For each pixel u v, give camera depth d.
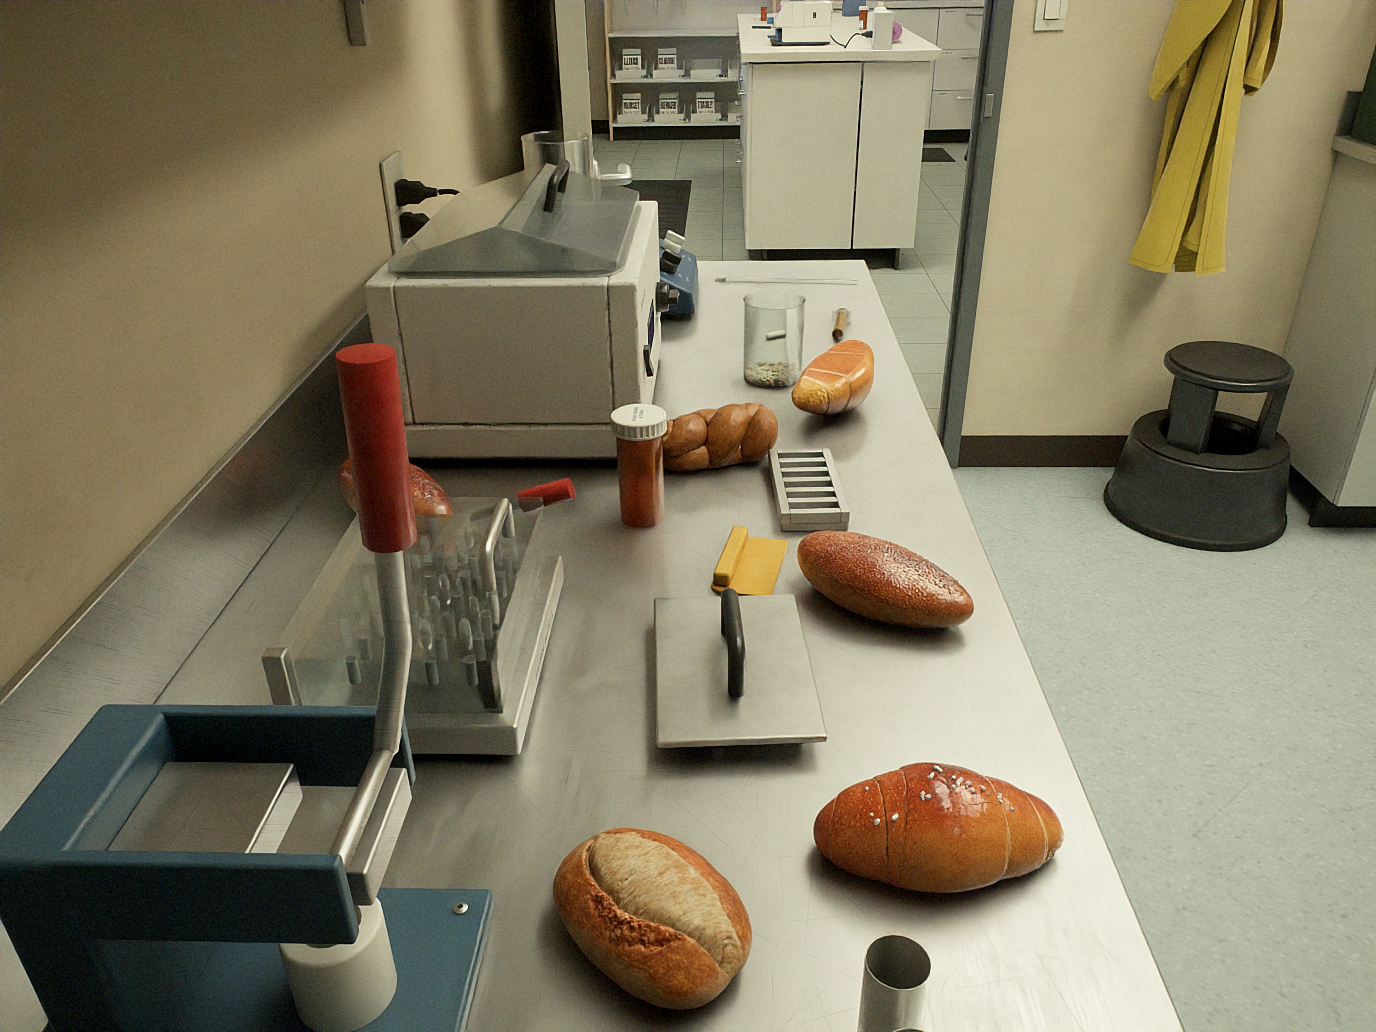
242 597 0.852
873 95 4.432
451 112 1.561
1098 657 2.245
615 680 0.750
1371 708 2.086
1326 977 1.559
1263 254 2.719
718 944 0.513
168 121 0.769
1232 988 1.545
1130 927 0.559
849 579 0.796
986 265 2.758
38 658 0.615
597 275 0.966
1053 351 2.865
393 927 0.552
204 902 0.420
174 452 0.778
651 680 0.749
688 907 0.519
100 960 0.442
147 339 0.742
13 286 0.602
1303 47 2.484
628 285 0.952
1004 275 2.769
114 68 0.701
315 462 1.023
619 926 0.517
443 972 0.527
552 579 0.812
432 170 1.461
